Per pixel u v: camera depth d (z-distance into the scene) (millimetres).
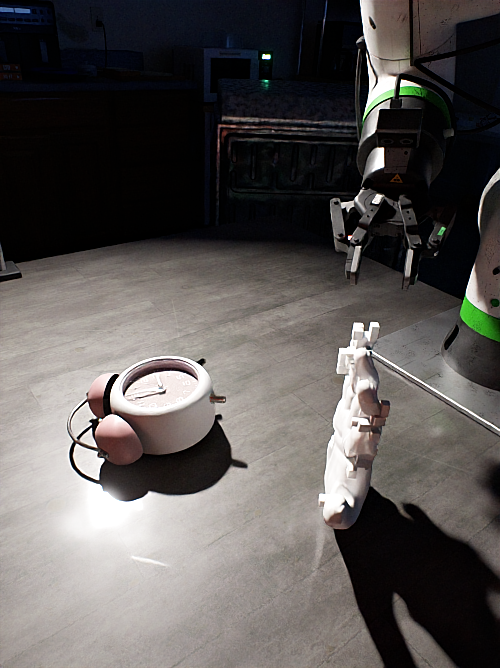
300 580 433
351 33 3275
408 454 571
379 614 411
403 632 399
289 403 639
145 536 462
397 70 593
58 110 2317
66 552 445
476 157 4024
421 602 421
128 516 480
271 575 435
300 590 425
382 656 383
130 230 2798
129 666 368
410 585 434
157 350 728
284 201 1884
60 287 884
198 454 555
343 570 443
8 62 2379
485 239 642
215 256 1038
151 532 466
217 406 627
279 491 516
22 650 374
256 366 705
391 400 654
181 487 514
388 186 563
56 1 2639
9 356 697
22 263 962
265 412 621
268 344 757
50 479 514
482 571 449
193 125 3002
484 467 559
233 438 579
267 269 995
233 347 745
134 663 370
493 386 668
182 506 493
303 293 911
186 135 2743
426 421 622
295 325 810
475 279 664
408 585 434
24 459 536
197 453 556
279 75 3617
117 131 2518
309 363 718
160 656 375
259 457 555
